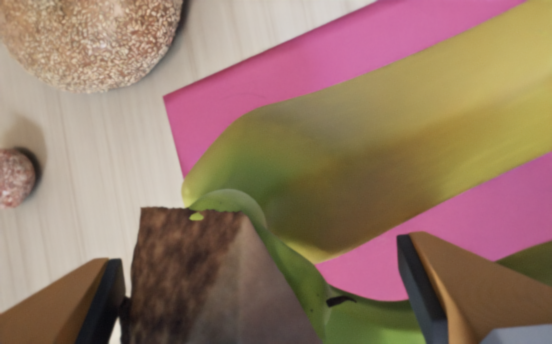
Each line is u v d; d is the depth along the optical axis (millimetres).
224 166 161
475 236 419
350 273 446
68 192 527
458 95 220
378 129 205
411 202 215
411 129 211
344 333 143
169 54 500
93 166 520
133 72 479
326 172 173
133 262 138
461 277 122
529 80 221
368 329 145
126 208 508
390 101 216
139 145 506
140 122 507
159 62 503
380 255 439
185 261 130
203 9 491
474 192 420
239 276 127
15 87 549
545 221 405
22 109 546
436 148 216
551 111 224
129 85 490
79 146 525
